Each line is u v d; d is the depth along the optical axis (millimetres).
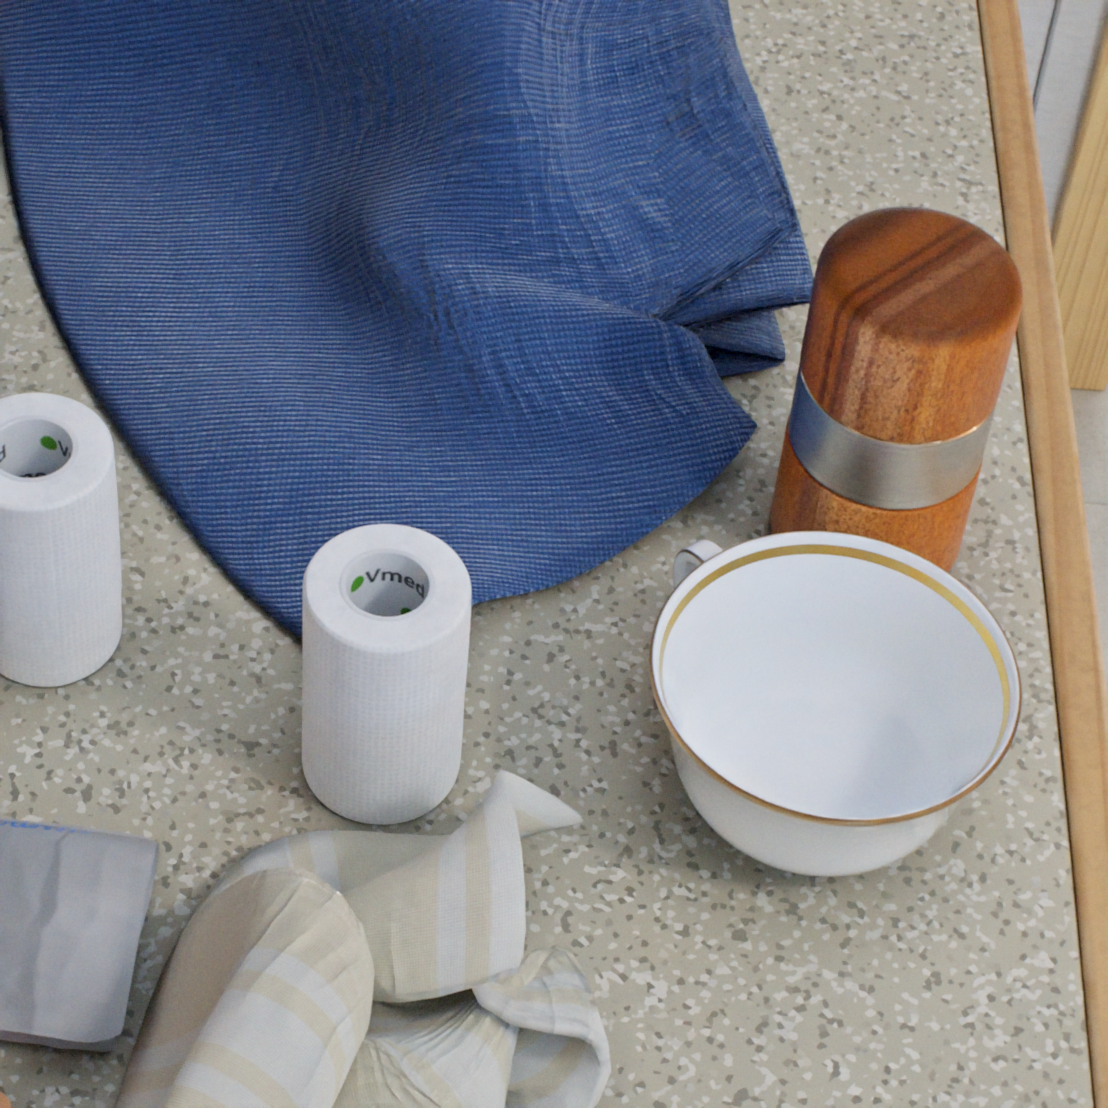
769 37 1024
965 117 999
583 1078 723
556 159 888
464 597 752
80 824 797
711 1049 756
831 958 775
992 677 775
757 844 763
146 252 936
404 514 860
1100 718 829
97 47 977
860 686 815
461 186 889
